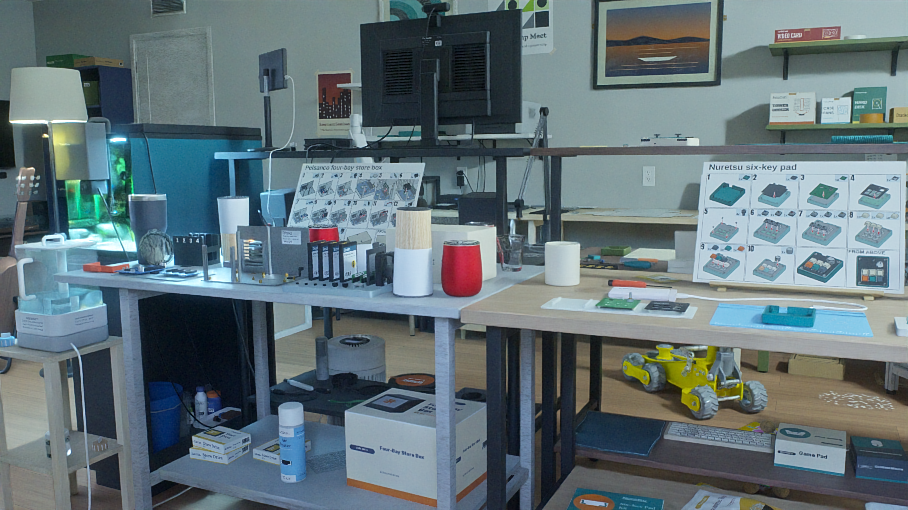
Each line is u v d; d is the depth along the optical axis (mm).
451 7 4836
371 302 1600
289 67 5427
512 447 2245
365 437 1914
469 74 2223
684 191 4371
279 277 1905
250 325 2945
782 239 1668
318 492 1923
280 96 5491
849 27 3913
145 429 2033
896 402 3281
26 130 6499
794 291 1625
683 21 4252
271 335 2907
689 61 4265
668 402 3330
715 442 2175
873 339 1225
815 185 1678
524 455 2101
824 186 1669
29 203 6273
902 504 1817
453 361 1602
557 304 1529
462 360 4053
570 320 1418
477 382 3657
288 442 1963
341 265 1748
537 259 2355
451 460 1616
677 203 4396
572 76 4567
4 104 6220
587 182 4608
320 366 2850
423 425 1827
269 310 2896
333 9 5215
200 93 5808
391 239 1863
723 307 1481
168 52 5895
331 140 2423
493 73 2216
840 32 3660
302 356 4164
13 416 3216
